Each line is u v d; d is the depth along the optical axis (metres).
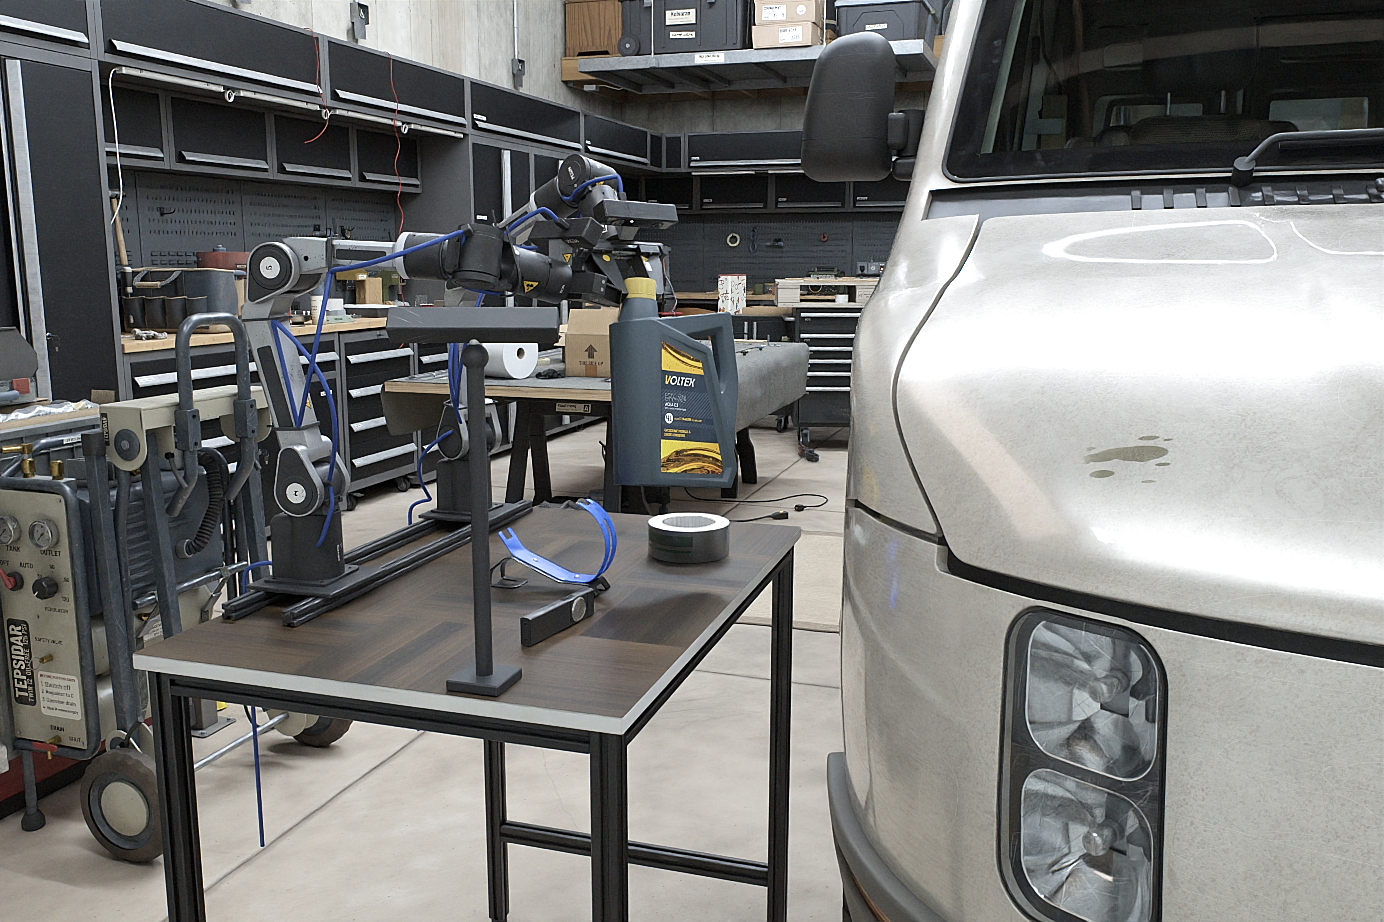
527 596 1.529
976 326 1.382
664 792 2.766
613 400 1.592
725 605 1.491
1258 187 1.613
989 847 1.077
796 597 4.325
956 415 1.257
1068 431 1.165
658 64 7.580
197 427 2.493
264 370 1.461
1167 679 0.983
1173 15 2.749
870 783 1.263
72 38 3.975
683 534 1.689
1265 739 0.930
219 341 4.766
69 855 2.472
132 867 2.424
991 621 1.108
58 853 2.480
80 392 4.129
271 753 2.979
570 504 4.704
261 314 1.448
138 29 4.284
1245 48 2.694
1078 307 1.352
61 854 2.476
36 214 3.913
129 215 4.952
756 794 2.757
